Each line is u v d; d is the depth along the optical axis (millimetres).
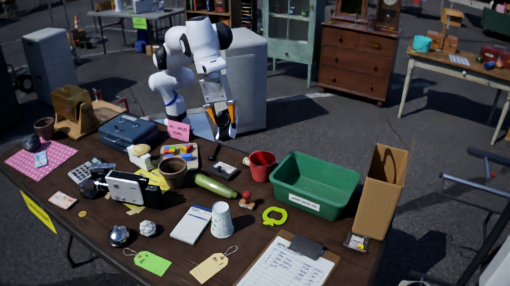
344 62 3429
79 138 1574
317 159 1263
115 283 1669
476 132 3057
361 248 1000
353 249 1015
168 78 1692
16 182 1277
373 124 3173
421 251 1840
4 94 2972
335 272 942
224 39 1074
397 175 1120
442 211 2123
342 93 3788
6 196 2219
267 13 3694
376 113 3372
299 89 3868
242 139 2938
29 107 3567
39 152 1457
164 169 1272
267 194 1249
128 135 1442
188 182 1307
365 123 3188
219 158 1447
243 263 978
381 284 1665
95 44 5812
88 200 1201
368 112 3389
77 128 1642
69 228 1076
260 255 1001
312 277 926
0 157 1432
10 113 3094
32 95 3875
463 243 1858
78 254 1820
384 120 3245
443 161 2633
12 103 3087
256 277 930
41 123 1570
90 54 5267
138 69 4509
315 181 1303
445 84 4156
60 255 1799
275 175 1202
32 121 3260
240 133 2950
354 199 1218
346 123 3186
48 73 3283
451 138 2954
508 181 2361
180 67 1605
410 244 1894
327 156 2715
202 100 3615
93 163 1381
